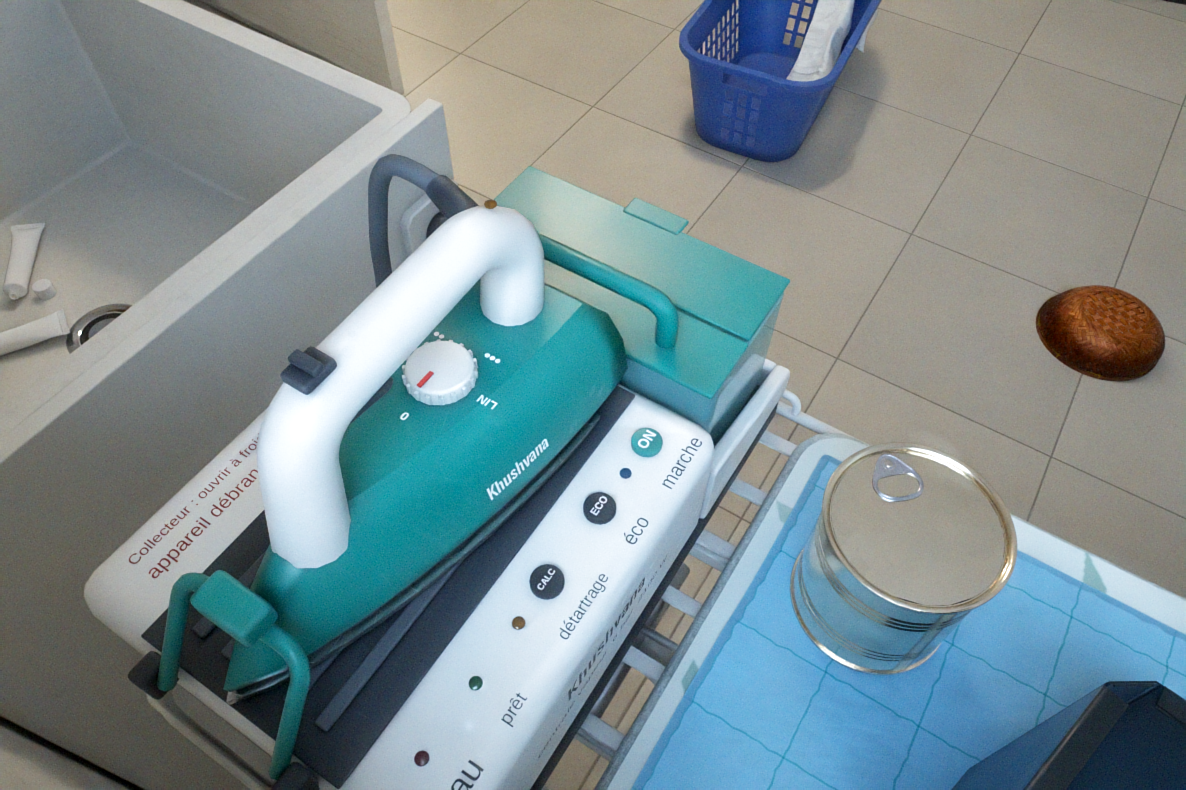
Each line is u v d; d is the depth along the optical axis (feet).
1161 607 1.829
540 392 1.408
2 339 3.166
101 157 3.878
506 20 8.341
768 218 6.734
